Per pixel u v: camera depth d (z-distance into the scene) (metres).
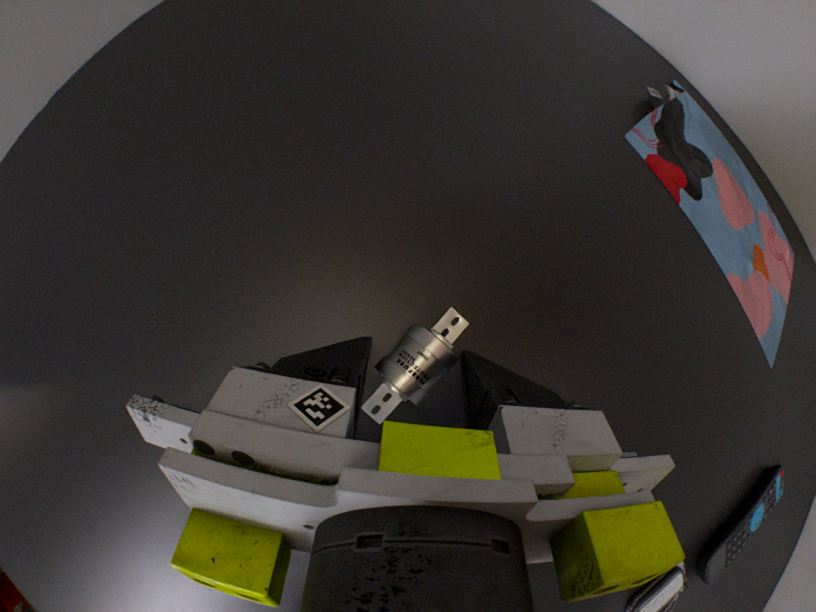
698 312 0.211
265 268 0.170
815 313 0.262
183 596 0.128
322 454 0.077
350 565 0.053
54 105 0.160
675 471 0.187
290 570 0.144
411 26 0.216
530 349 0.184
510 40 0.229
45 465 0.124
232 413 0.082
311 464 0.073
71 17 0.122
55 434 0.130
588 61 0.242
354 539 0.058
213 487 0.065
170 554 0.133
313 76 0.195
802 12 0.097
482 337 0.181
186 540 0.065
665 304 0.206
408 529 0.058
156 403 0.087
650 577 0.058
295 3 0.207
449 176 0.195
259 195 0.176
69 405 0.136
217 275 0.166
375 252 0.180
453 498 0.062
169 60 0.183
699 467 0.191
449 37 0.219
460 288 0.184
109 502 0.131
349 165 0.187
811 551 0.172
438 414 0.171
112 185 0.162
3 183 0.142
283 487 0.067
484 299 0.185
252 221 0.173
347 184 0.184
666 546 0.057
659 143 0.235
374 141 0.192
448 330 0.163
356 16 0.211
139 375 0.149
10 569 0.090
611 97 0.236
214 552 0.065
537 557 0.087
